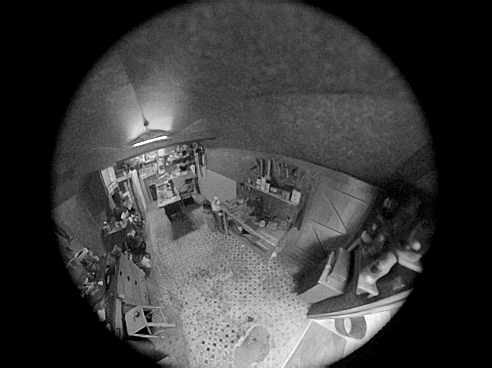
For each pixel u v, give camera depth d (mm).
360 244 575
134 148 1004
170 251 1893
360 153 544
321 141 817
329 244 1333
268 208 2067
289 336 454
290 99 608
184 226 2751
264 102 779
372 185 629
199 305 940
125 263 749
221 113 1232
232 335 539
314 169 1220
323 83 309
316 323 513
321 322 499
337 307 378
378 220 474
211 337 475
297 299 1008
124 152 885
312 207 1504
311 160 1199
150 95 549
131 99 454
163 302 778
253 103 851
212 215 2754
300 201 1530
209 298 1105
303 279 1358
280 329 582
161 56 185
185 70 359
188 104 955
